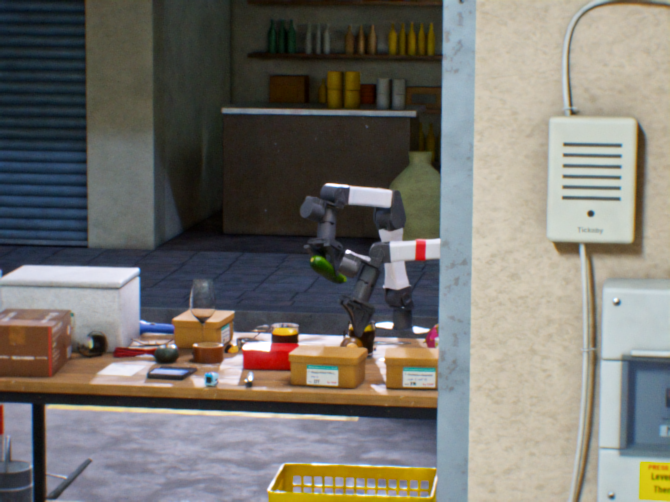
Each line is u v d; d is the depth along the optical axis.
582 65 2.013
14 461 6.789
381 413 5.361
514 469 2.082
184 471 7.547
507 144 2.035
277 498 5.606
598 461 2.068
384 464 7.675
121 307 5.882
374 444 8.003
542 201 2.038
